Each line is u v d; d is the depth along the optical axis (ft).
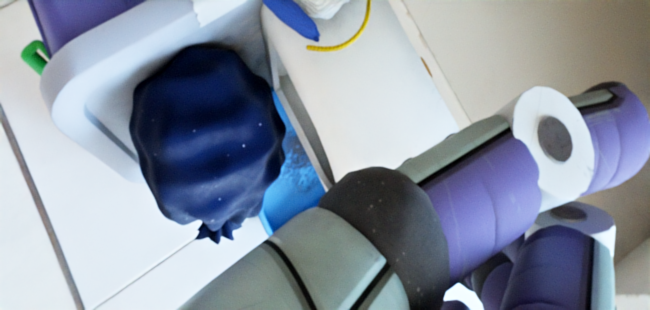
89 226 1.986
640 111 0.294
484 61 1.207
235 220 1.591
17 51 2.125
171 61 1.419
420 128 1.372
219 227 1.567
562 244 0.281
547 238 0.290
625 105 0.293
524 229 0.254
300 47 1.402
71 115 1.320
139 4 1.317
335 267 0.179
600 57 1.234
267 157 1.411
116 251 1.972
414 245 0.203
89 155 2.050
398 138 1.360
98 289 1.936
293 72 1.427
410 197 0.209
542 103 0.264
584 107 0.282
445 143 0.240
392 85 1.394
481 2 1.244
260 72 1.809
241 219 1.581
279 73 1.869
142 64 1.351
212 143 1.337
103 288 1.938
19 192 1.994
